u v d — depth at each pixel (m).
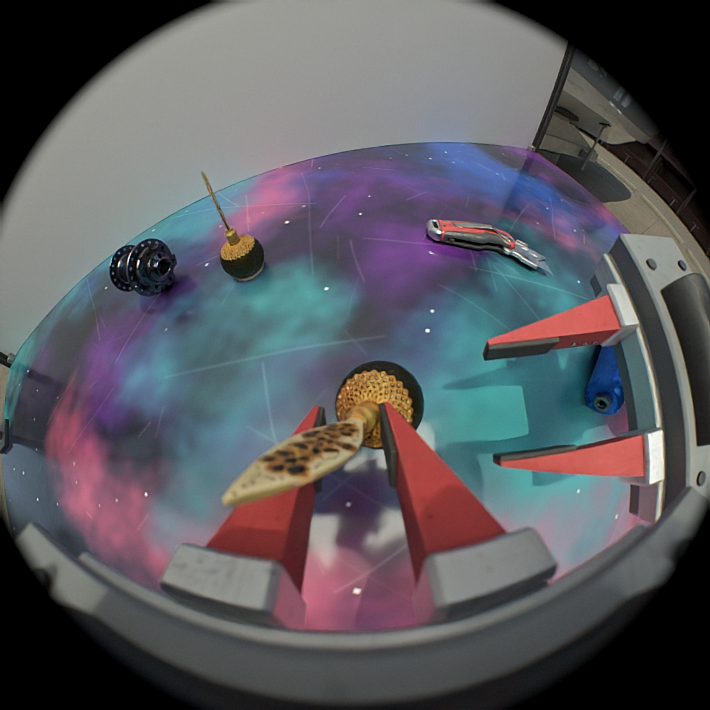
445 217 0.267
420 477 0.054
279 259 0.239
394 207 0.273
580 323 0.074
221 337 0.204
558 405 0.174
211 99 0.178
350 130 0.317
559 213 0.299
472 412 0.175
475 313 0.210
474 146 0.399
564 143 1.221
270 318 0.210
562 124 1.039
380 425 0.097
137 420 0.173
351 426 0.078
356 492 0.156
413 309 0.211
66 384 0.186
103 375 0.191
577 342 0.081
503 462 0.073
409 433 0.073
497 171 0.344
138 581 0.111
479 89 0.270
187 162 0.243
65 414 0.170
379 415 0.099
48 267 0.192
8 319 0.161
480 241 0.227
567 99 0.654
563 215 0.298
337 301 0.216
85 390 0.183
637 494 0.054
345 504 0.152
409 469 0.057
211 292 0.225
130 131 0.147
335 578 0.130
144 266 0.182
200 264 0.243
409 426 0.077
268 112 0.236
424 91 0.270
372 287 0.221
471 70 0.226
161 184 0.247
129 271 0.176
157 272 0.193
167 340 0.205
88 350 0.204
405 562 0.134
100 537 0.122
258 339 0.202
